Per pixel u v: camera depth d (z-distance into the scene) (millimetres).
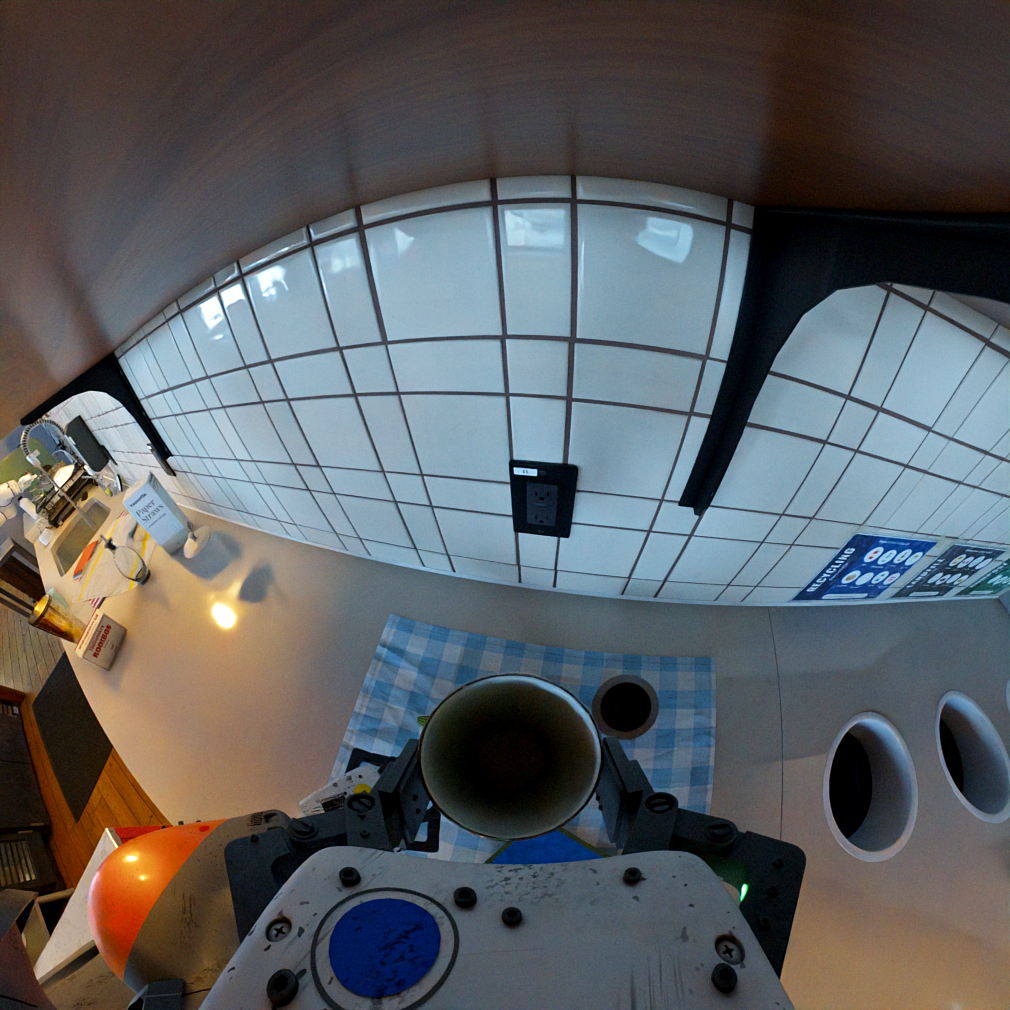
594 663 428
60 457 1306
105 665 342
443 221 187
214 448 464
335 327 267
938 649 249
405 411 329
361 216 187
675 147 63
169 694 354
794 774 238
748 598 442
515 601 511
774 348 163
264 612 503
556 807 97
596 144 76
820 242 88
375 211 183
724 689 364
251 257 211
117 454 688
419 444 359
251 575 562
